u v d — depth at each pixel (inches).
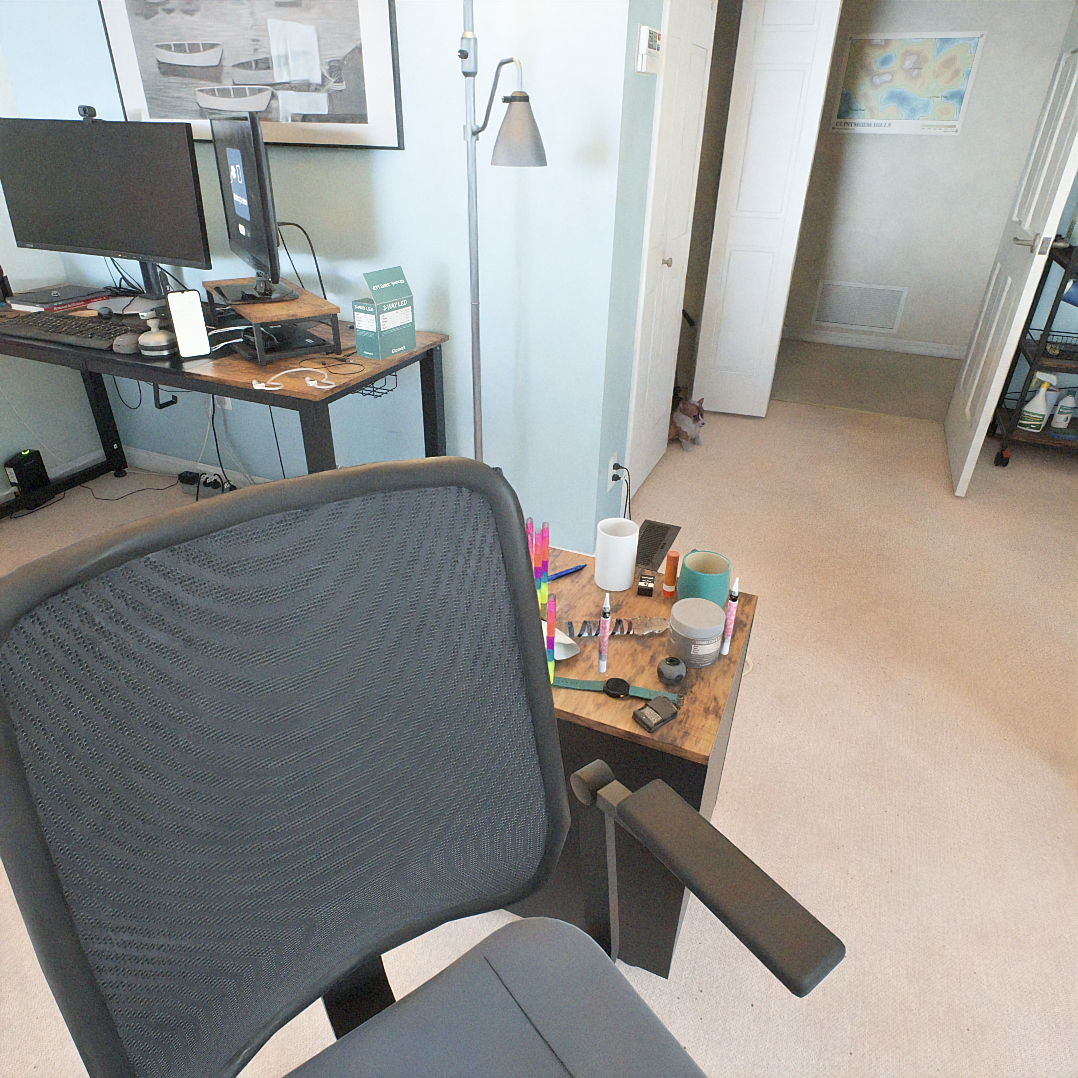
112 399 116.16
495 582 25.40
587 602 49.02
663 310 105.72
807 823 61.39
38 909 18.45
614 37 65.86
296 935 25.34
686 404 128.58
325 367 71.58
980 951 52.10
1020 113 161.12
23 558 95.37
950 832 60.88
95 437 117.57
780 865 57.86
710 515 109.50
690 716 39.77
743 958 51.34
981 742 69.90
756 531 105.45
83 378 109.10
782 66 117.80
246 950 23.94
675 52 85.09
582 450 86.24
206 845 22.63
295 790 24.50
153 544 19.27
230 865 23.24
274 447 106.48
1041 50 155.23
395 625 24.81
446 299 84.47
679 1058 28.73
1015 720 72.60
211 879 22.82
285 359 73.88
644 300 87.14
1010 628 86.03
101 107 91.71
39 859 18.25
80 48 89.04
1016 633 85.19
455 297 83.89
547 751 27.99
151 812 21.12
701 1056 45.89
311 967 27.14
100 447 118.75
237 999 24.23
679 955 51.44
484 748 27.63
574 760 41.69
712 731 38.81
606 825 32.25
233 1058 25.85
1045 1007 48.85
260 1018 26.23
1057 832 61.08
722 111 136.17
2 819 17.48
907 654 81.40
